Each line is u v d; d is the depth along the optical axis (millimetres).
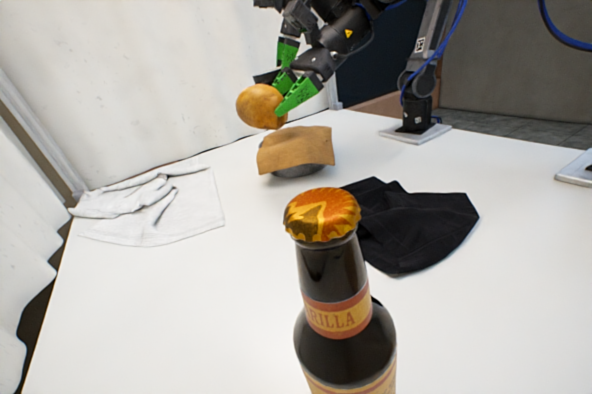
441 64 3353
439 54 653
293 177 656
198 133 926
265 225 509
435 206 468
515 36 2609
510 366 251
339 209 103
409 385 251
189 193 676
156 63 778
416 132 731
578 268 325
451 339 280
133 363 316
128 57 752
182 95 855
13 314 403
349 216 102
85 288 442
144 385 292
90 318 386
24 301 432
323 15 433
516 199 452
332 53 413
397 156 663
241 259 440
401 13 2846
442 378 252
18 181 563
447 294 324
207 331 336
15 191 503
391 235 413
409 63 694
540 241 369
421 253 372
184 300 385
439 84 3410
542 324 278
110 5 693
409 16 2916
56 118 713
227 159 842
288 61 556
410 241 392
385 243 411
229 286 394
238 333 327
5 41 624
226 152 900
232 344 316
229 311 357
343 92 2837
